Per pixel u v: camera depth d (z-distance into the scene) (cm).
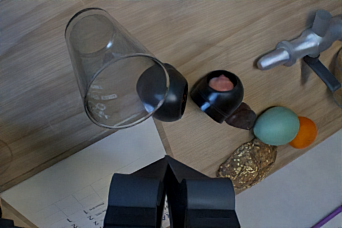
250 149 54.1
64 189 41.8
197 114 44.9
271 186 67.8
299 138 53.7
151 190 13.3
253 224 63.0
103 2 29.1
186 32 35.5
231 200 13.2
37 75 30.6
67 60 31.2
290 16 41.0
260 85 47.3
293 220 61.8
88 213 47.5
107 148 40.6
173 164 18.5
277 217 63.0
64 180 40.7
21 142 34.6
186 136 46.9
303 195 64.9
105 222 12.0
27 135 34.4
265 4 37.8
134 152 43.3
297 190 65.9
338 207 60.2
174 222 16.7
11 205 39.3
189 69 39.1
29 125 33.8
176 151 48.1
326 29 40.7
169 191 18.4
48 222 44.8
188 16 34.2
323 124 66.2
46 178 39.1
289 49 40.9
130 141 41.6
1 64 28.1
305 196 64.7
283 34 42.6
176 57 37.1
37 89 31.6
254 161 54.6
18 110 32.0
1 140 33.2
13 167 36.3
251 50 41.8
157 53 35.5
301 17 42.1
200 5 34.0
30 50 28.7
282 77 48.6
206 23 35.9
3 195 37.6
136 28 32.4
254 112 47.1
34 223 43.5
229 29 37.9
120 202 13.1
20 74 29.7
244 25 38.5
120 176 13.7
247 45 40.9
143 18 32.1
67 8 27.9
